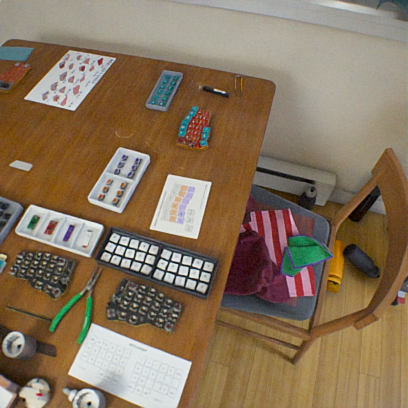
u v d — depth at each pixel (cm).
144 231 71.3
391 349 124.8
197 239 70.2
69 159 82.6
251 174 79.5
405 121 115.4
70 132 87.8
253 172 79.9
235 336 129.3
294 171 149.7
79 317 61.2
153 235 70.8
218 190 77.0
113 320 60.0
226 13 104.6
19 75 101.0
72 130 88.2
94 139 86.2
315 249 98.2
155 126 88.5
